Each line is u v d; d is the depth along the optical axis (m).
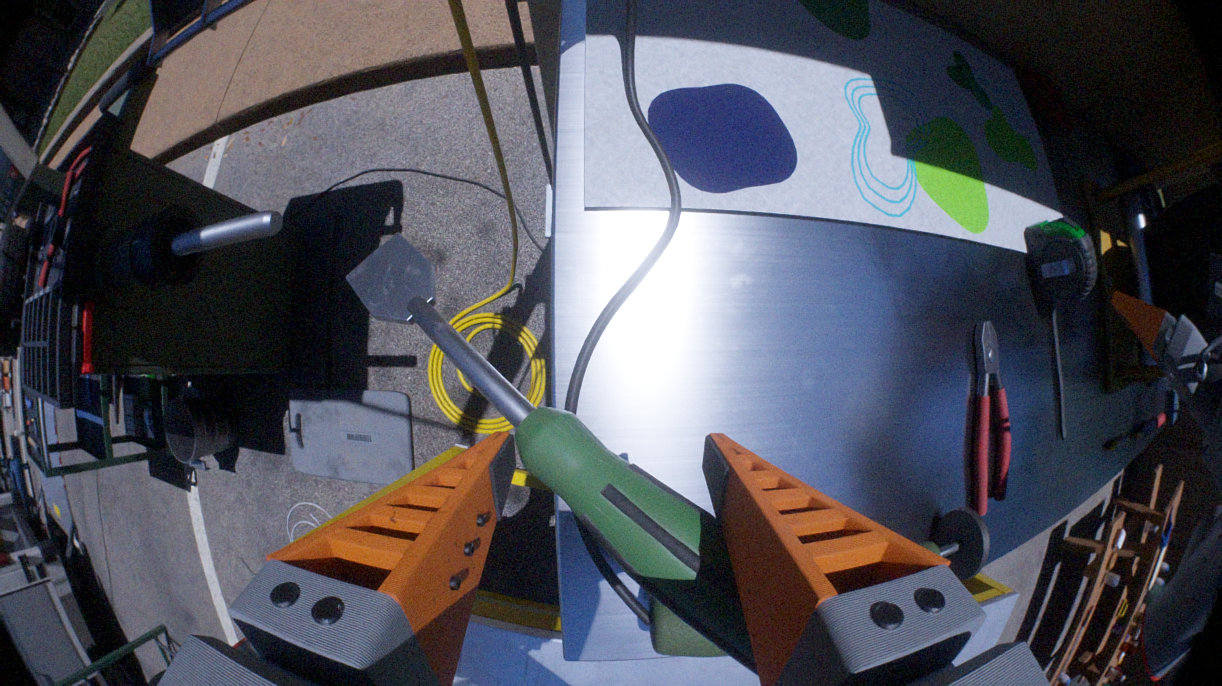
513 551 1.080
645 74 0.244
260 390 1.082
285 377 1.054
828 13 0.254
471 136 1.144
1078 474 0.243
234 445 1.067
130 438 0.903
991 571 1.104
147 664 0.900
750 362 0.240
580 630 0.228
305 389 1.057
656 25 0.247
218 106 1.035
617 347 0.238
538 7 0.373
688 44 0.246
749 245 0.243
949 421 0.241
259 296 0.900
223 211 0.719
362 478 1.048
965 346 0.245
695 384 0.238
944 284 0.247
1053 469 0.242
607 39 0.245
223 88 1.040
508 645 0.331
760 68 0.247
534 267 1.126
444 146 1.140
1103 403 0.249
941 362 0.243
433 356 1.098
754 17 0.250
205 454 0.904
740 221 0.244
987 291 0.248
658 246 0.234
